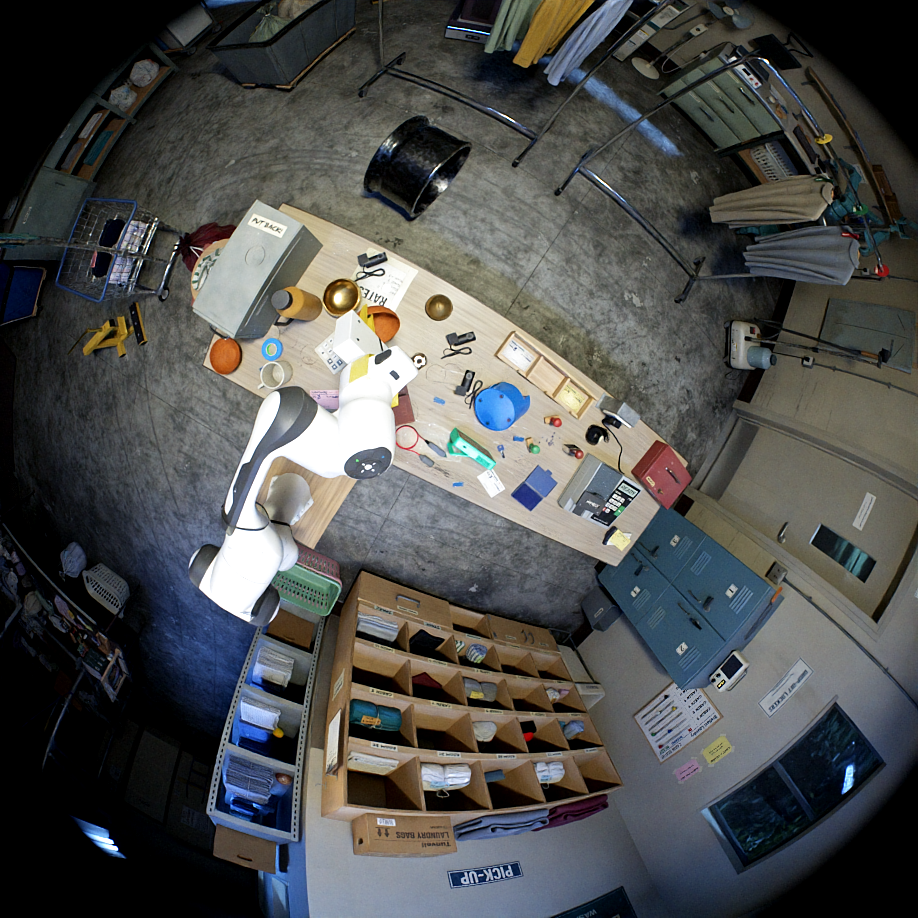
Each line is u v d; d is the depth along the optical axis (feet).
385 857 2.475
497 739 5.396
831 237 2.278
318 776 3.451
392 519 7.216
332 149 4.257
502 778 4.304
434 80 3.888
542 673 8.197
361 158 4.481
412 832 2.516
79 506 5.162
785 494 6.016
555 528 4.373
